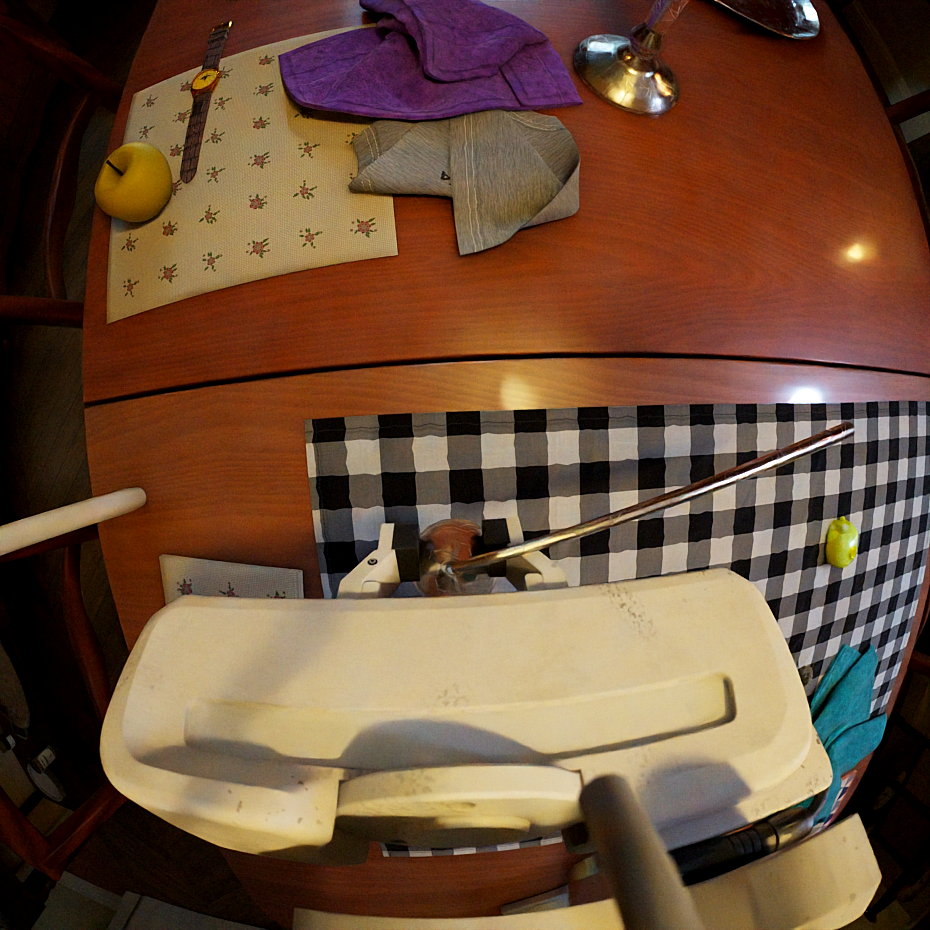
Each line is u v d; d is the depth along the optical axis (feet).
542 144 1.006
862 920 2.676
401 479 1.108
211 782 0.220
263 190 0.993
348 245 1.027
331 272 1.038
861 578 1.240
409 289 1.055
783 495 1.173
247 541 1.111
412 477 1.109
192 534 1.100
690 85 0.996
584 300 1.078
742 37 0.960
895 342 1.139
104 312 1.005
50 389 3.283
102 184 0.763
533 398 1.103
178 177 0.965
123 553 1.096
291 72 0.919
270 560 1.120
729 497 1.161
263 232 1.008
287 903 1.324
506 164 0.983
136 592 1.112
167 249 0.994
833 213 1.069
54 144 2.863
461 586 0.500
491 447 1.110
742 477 0.550
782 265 1.087
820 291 1.102
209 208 0.988
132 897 4.161
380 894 1.321
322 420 1.081
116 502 0.937
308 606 0.404
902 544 1.242
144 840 4.049
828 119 1.015
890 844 3.359
